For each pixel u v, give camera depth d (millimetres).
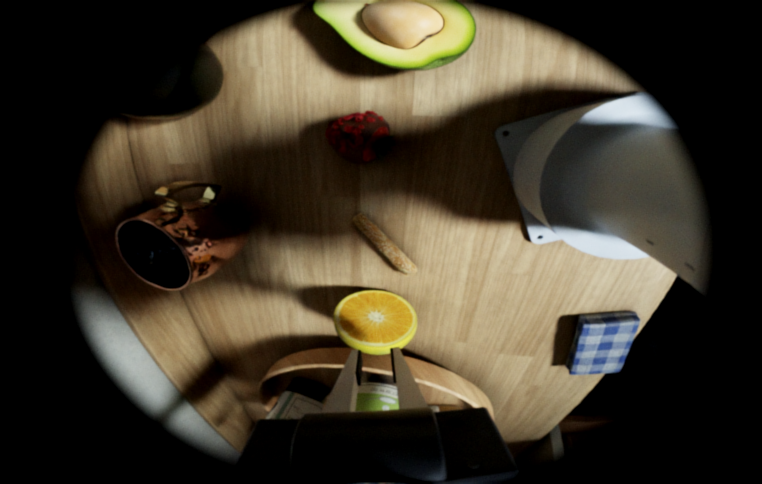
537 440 429
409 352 352
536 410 378
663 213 84
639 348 756
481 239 256
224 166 264
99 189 244
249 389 490
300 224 282
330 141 206
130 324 304
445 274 283
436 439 90
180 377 376
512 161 213
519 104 195
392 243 268
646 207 93
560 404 363
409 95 206
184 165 271
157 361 341
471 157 222
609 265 246
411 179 239
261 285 337
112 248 270
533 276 266
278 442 105
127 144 264
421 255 276
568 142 140
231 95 226
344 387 166
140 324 312
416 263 282
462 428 110
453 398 340
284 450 100
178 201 216
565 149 143
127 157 269
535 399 364
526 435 422
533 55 175
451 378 312
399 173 239
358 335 249
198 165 268
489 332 312
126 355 303
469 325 312
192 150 260
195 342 408
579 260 249
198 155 262
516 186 214
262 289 340
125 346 303
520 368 335
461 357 341
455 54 154
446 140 218
